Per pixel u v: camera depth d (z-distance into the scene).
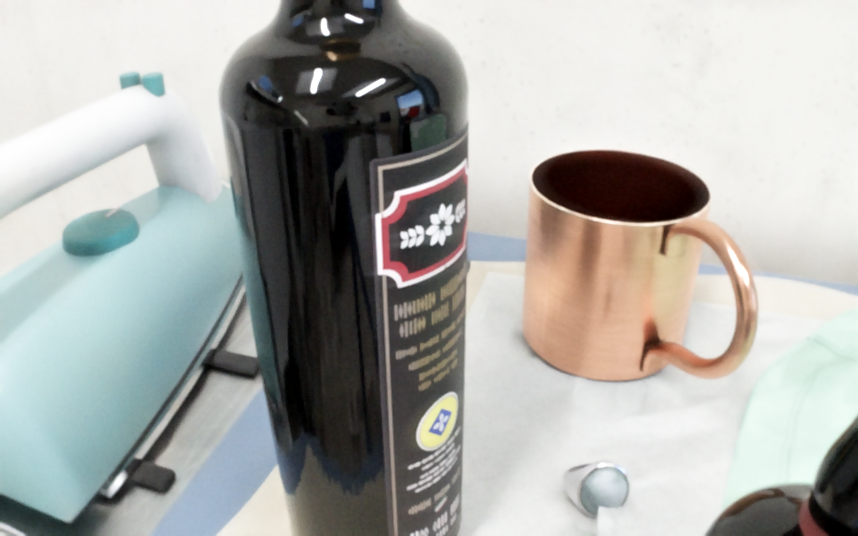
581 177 0.388
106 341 0.311
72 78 0.569
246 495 0.295
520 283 0.434
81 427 0.286
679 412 0.333
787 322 0.392
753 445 0.307
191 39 0.518
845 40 0.383
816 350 0.365
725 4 0.397
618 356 0.342
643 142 0.456
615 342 0.338
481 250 0.473
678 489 0.291
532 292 0.360
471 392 0.350
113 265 0.337
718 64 0.416
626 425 0.327
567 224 0.321
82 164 0.320
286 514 0.286
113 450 0.306
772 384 0.343
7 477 0.272
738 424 0.323
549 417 0.333
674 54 0.422
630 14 0.419
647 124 0.449
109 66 0.552
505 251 0.471
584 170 0.386
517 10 0.439
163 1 0.509
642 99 0.442
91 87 0.568
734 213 0.459
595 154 0.383
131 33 0.531
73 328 0.298
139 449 0.323
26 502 0.277
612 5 0.420
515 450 0.316
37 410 0.268
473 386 0.354
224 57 0.517
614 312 0.330
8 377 0.265
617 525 0.272
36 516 0.298
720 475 0.296
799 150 0.424
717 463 0.302
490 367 0.366
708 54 0.415
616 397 0.344
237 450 0.319
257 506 0.289
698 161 0.450
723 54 0.412
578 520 0.277
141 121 0.356
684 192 0.364
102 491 0.302
